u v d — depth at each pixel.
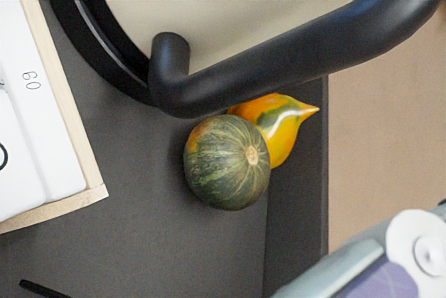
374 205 0.356
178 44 0.237
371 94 0.400
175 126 0.319
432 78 0.368
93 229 0.245
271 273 0.373
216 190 0.277
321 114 0.406
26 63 0.167
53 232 0.225
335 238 0.366
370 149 0.378
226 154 0.275
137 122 0.288
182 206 0.309
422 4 0.144
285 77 0.170
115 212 0.260
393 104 0.381
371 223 0.352
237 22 0.231
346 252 0.067
